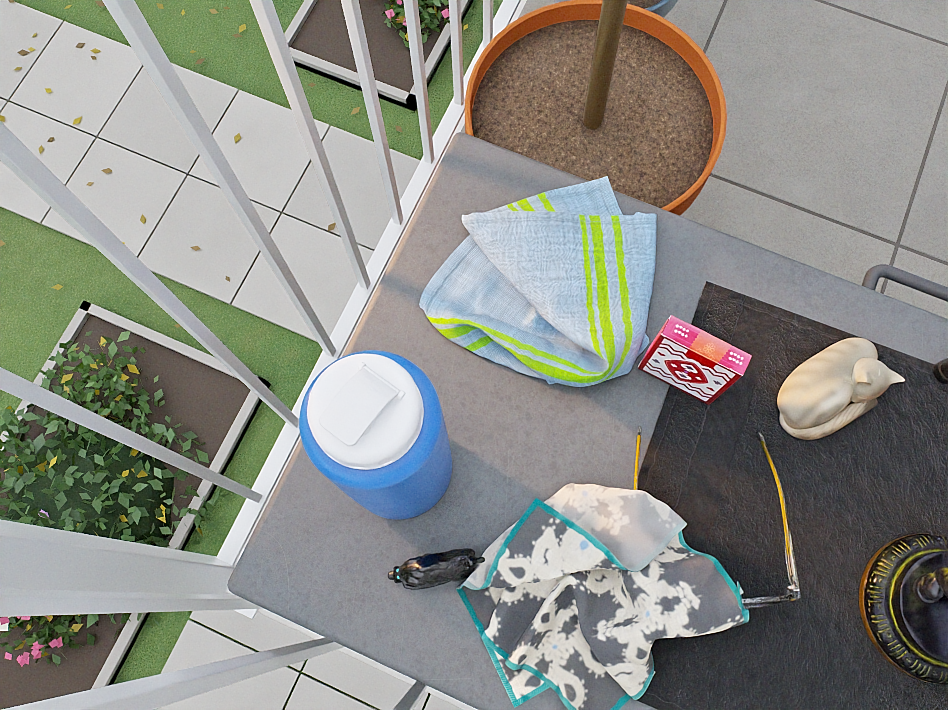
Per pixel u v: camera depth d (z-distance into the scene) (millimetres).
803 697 614
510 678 621
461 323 678
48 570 617
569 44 1096
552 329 699
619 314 677
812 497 657
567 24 1105
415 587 639
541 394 686
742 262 720
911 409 678
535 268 690
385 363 464
